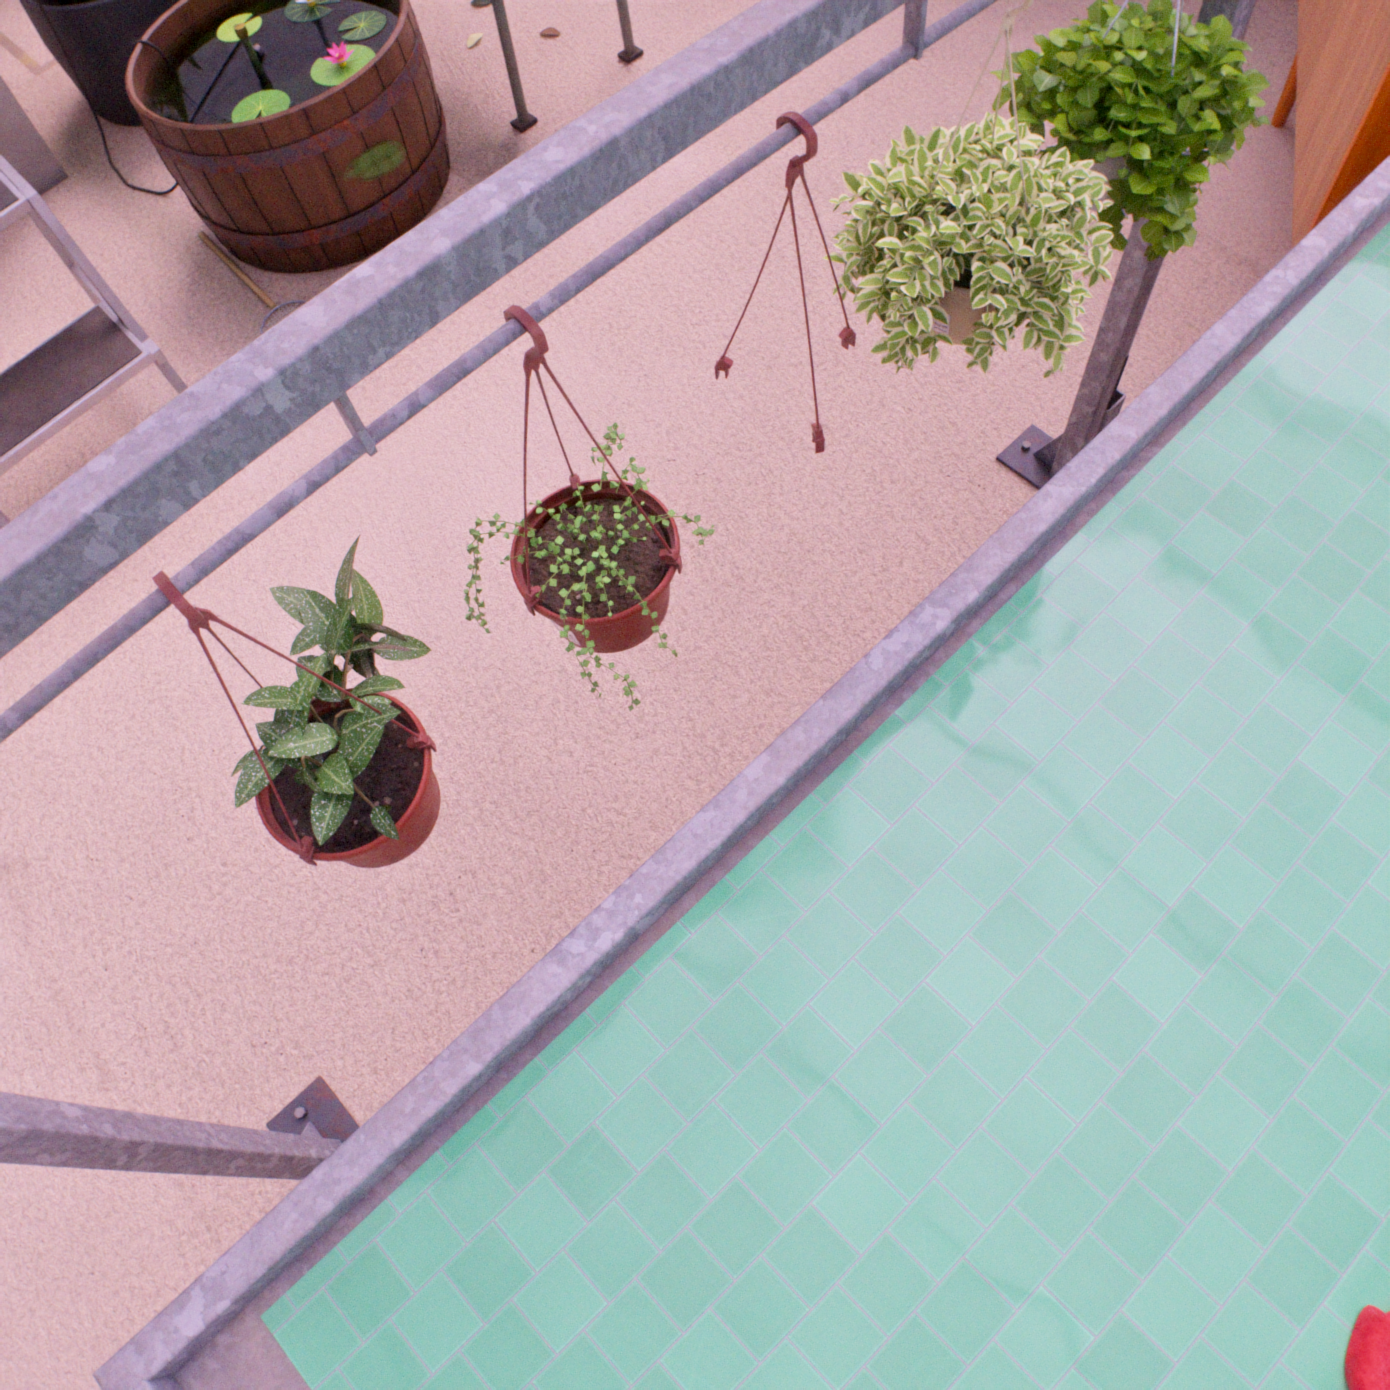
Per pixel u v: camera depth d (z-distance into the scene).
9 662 1.786
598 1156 0.710
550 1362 0.659
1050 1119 0.696
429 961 1.507
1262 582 0.850
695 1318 0.664
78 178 2.348
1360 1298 0.632
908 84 2.224
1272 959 0.726
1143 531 0.879
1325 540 0.862
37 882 1.607
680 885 0.761
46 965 1.549
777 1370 0.647
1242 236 1.966
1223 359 0.915
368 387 1.975
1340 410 0.916
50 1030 1.506
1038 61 1.033
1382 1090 0.683
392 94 1.899
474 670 1.700
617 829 1.568
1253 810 0.772
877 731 0.824
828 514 1.769
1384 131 1.341
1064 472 0.872
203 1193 1.395
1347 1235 0.648
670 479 1.825
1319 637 0.826
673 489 1.816
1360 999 0.709
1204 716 0.806
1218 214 1.995
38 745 1.711
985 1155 0.690
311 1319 0.679
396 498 1.858
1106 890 0.757
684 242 2.067
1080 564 0.871
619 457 1.854
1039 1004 0.728
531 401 1.925
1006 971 0.740
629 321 1.989
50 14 2.131
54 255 2.236
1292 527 0.870
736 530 1.770
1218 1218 0.661
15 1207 1.402
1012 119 0.946
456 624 1.739
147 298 2.142
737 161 0.671
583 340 1.978
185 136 1.822
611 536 0.862
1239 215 1.991
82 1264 1.364
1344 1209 0.655
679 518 1.790
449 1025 1.467
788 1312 0.661
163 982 1.524
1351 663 0.814
